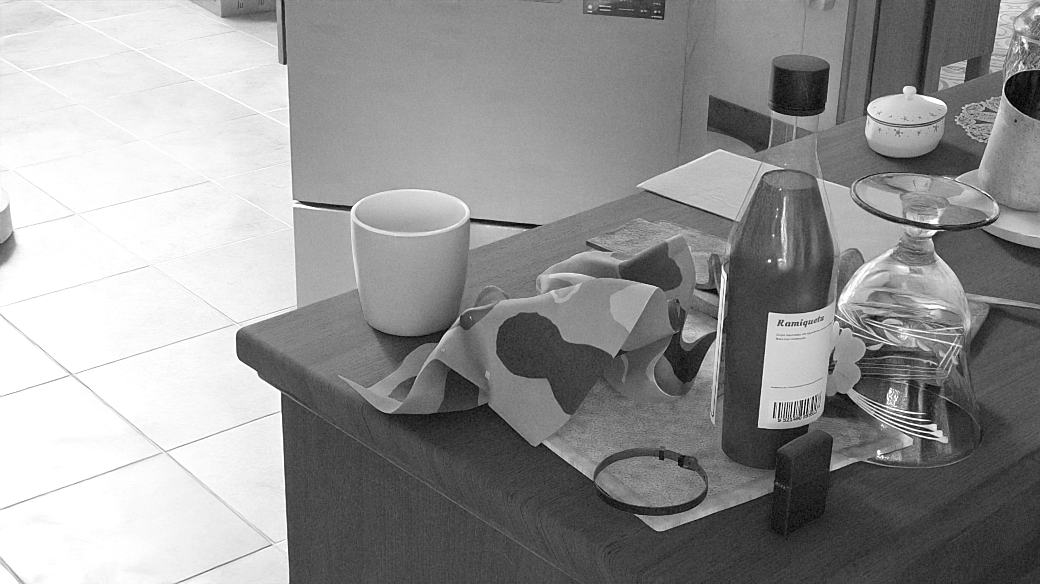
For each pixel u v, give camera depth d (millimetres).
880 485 1013
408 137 2497
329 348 1162
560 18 2372
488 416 1079
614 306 1045
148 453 2664
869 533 964
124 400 2819
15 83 4342
